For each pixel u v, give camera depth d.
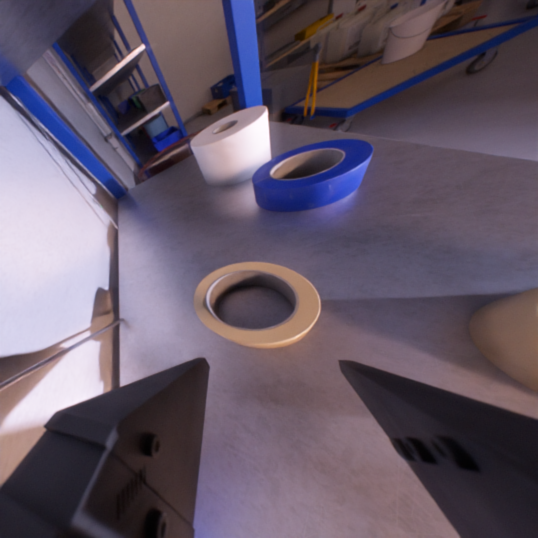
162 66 3.497
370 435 0.125
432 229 0.178
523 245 0.145
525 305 0.104
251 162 0.339
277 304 0.202
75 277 0.307
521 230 0.150
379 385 0.060
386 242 0.190
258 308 0.209
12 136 0.369
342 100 1.541
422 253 0.171
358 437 0.127
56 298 0.254
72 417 0.055
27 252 0.254
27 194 0.316
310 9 3.122
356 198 0.235
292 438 0.140
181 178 0.514
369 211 0.217
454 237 0.167
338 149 0.237
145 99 1.631
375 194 0.226
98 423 0.051
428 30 1.376
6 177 0.295
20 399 0.166
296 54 2.362
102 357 0.267
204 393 0.104
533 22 1.113
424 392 0.053
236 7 0.339
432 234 0.176
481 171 0.189
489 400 0.113
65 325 0.244
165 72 3.569
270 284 0.203
